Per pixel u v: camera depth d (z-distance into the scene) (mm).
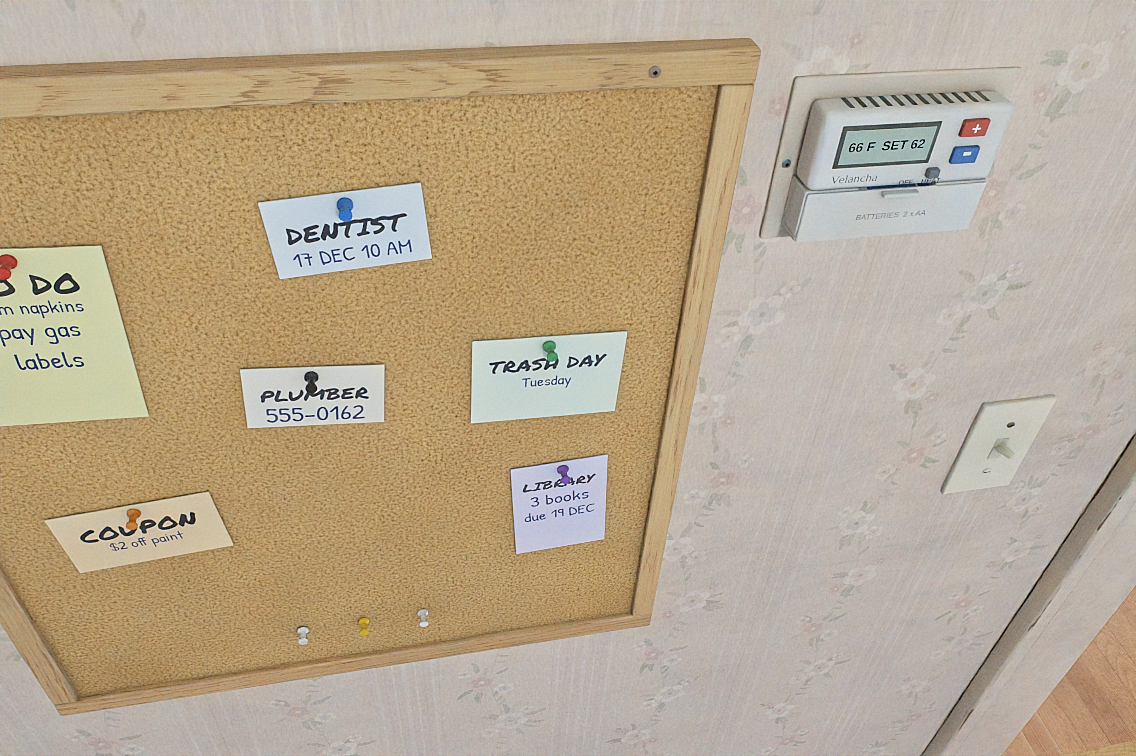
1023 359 748
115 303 523
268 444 623
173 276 522
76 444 589
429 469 672
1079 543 937
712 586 881
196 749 889
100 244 499
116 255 505
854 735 1194
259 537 684
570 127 510
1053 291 700
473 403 634
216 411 594
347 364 590
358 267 541
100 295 518
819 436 760
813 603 943
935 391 752
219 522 661
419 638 816
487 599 797
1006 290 689
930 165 561
